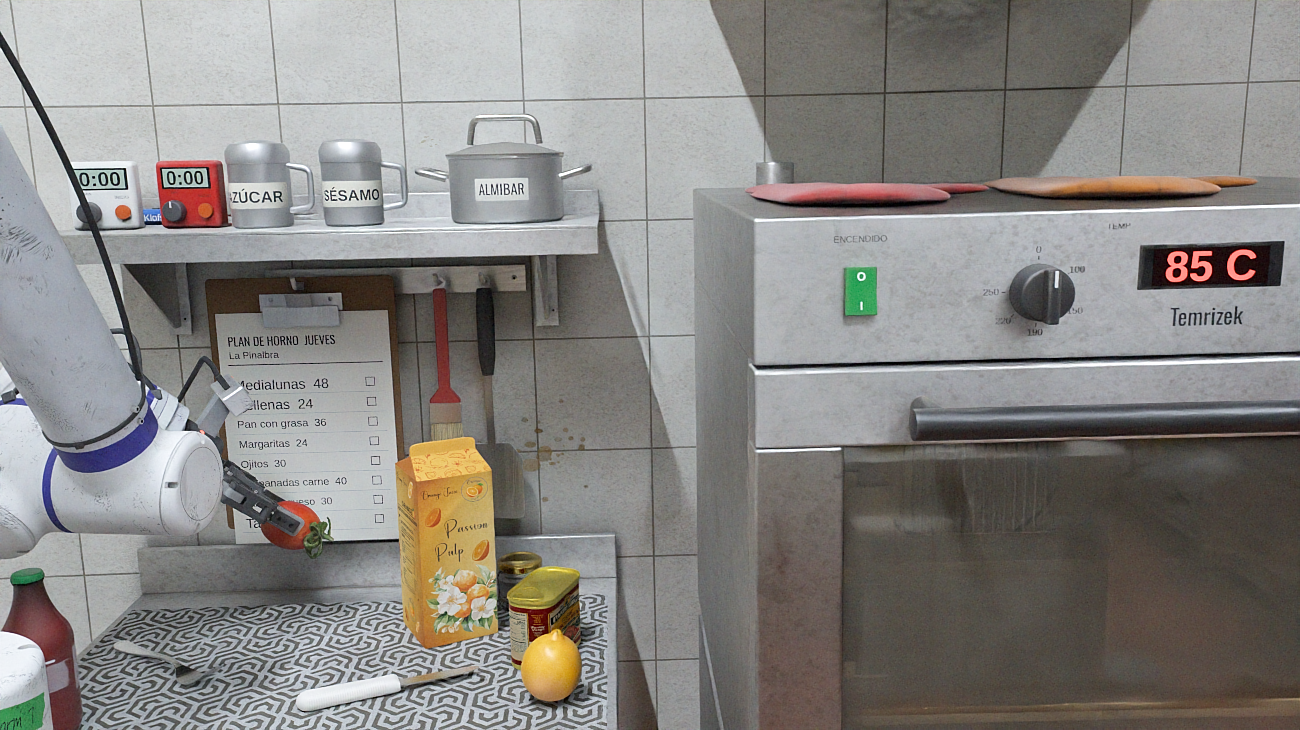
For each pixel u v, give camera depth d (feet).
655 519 4.905
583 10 4.490
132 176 4.082
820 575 2.693
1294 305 2.616
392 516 4.708
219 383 4.091
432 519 4.127
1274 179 3.887
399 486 4.293
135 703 3.856
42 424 3.247
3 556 3.577
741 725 3.105
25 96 4.495
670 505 4.895
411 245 3.958
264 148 4.025
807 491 2.652
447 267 4.617
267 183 4.046
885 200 2.829
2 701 2.417
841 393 2.609
